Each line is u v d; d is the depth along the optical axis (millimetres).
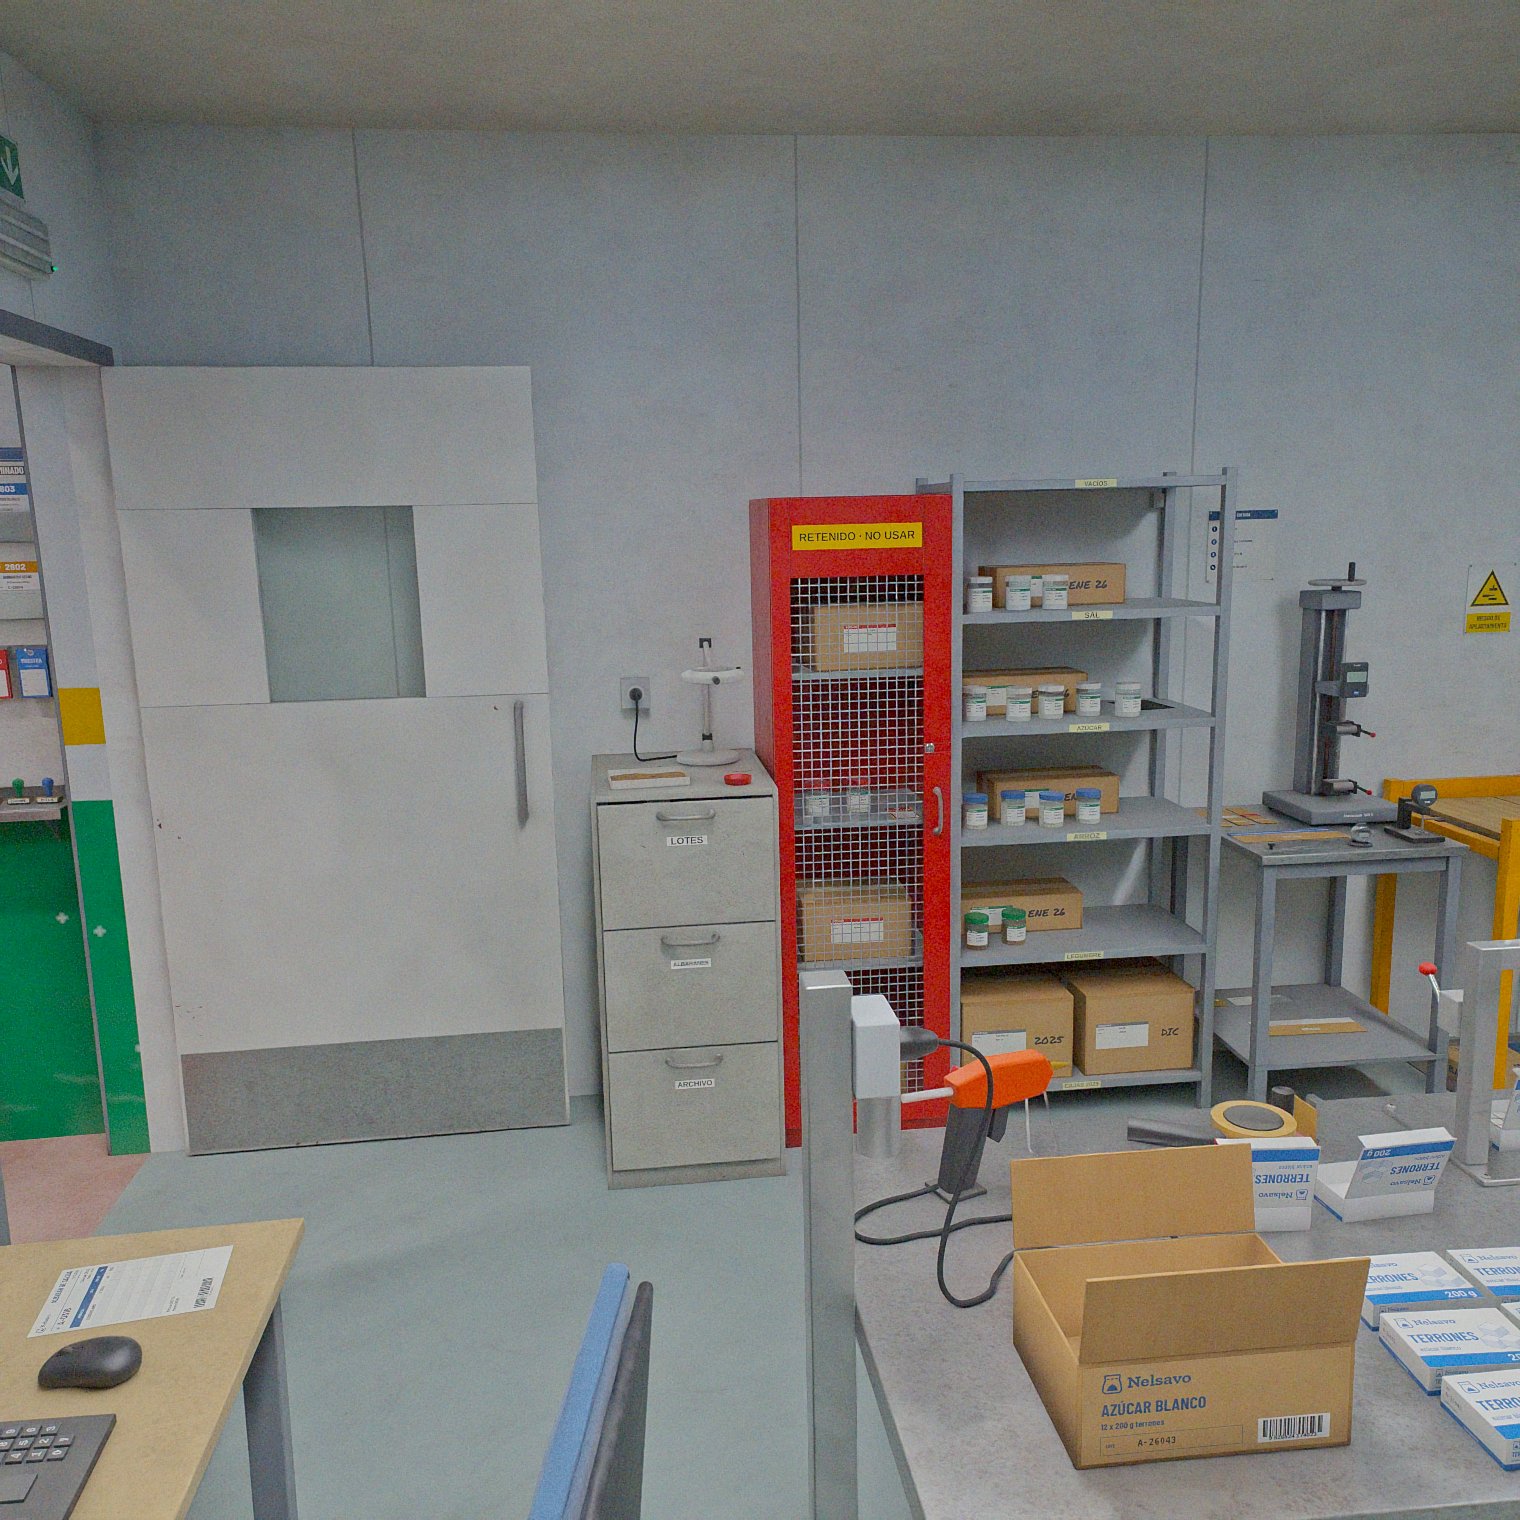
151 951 3582
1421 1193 1619
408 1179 3487
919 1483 1193
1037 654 3883
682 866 3249
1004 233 3655
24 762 3588
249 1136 3650
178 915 3520
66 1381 1524
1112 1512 1157
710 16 2701
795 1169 3486
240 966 3564
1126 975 3843
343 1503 2362
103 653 3430
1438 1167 1600
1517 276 3850
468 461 3399
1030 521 3809
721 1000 3324
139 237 3403
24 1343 1619
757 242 3582
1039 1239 1367
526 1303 2928
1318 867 3486
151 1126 3669
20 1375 1560
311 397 3327
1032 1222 1367
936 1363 1356
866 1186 1708
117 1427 1465
